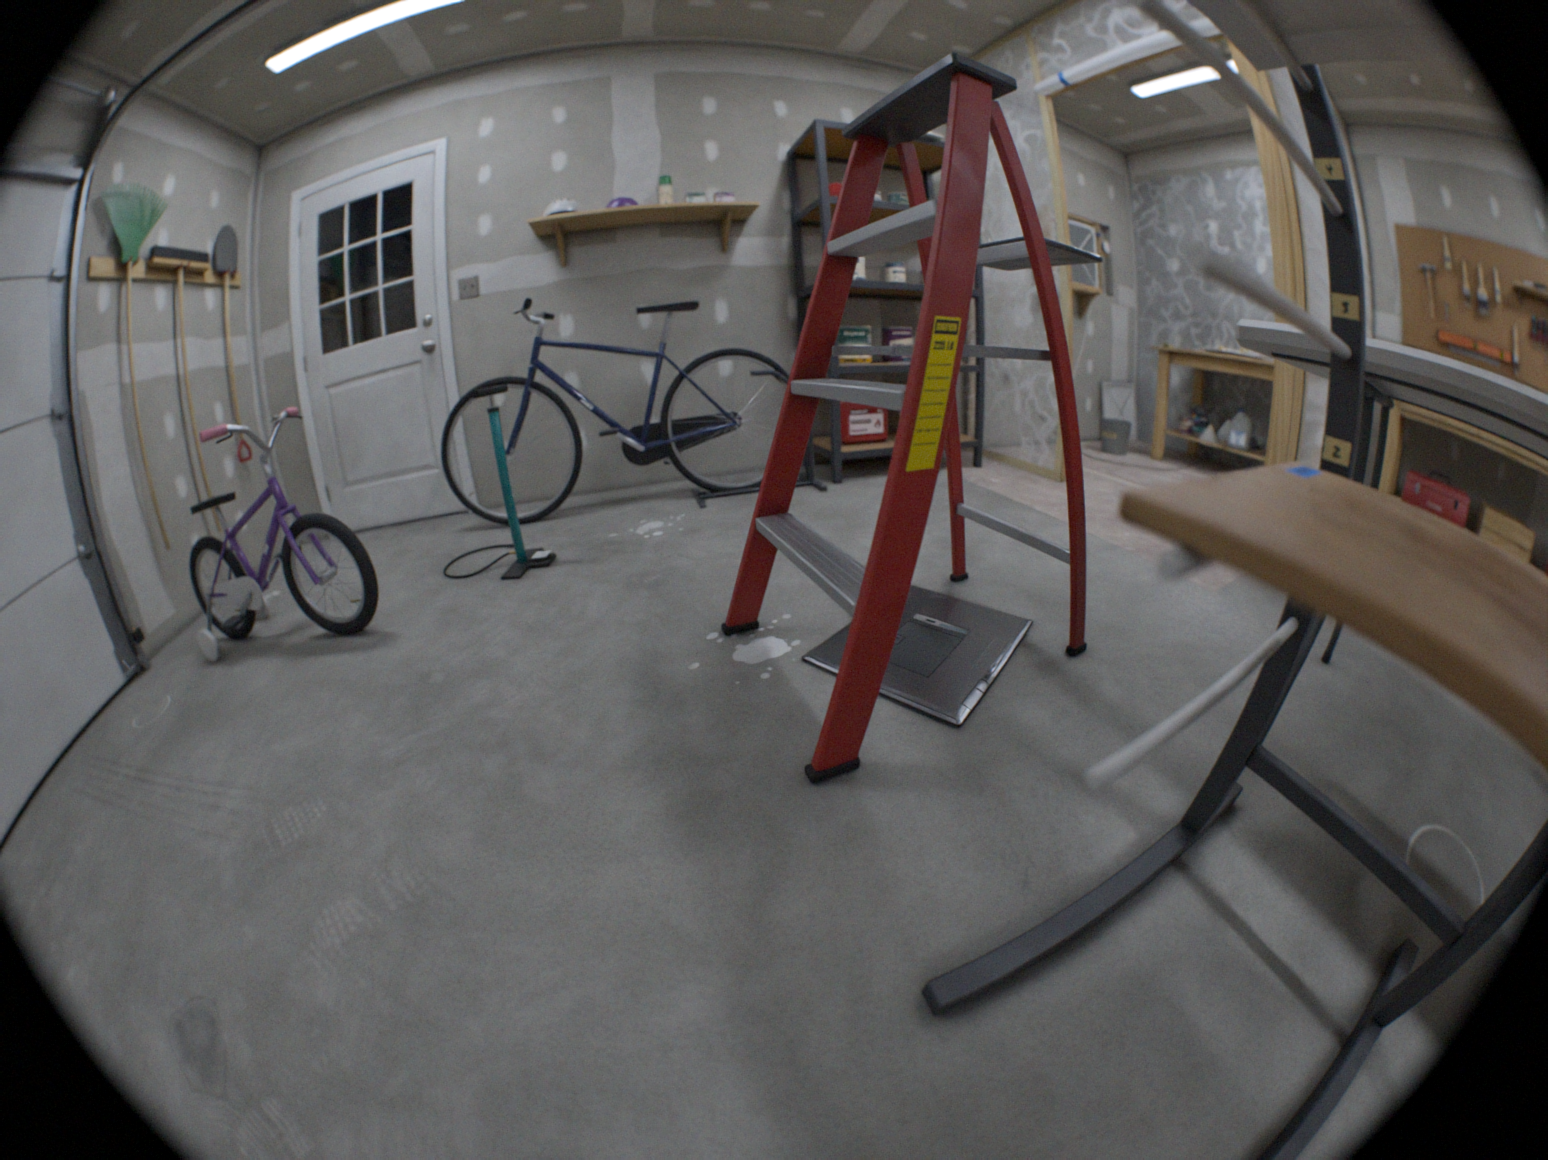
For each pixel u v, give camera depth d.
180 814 0.408
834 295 0.952
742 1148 0.221
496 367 2.229
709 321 2.447
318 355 1.873
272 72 0.719
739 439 2.703
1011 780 0.683
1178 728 0.259
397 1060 0.232
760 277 2.431
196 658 0.949
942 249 0.590
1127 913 0.406
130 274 0.590
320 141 1.398
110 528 0.711
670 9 1.491
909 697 0.898
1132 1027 0.256
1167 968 0.306
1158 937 0.353
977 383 2.473
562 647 1.155
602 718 0.906
